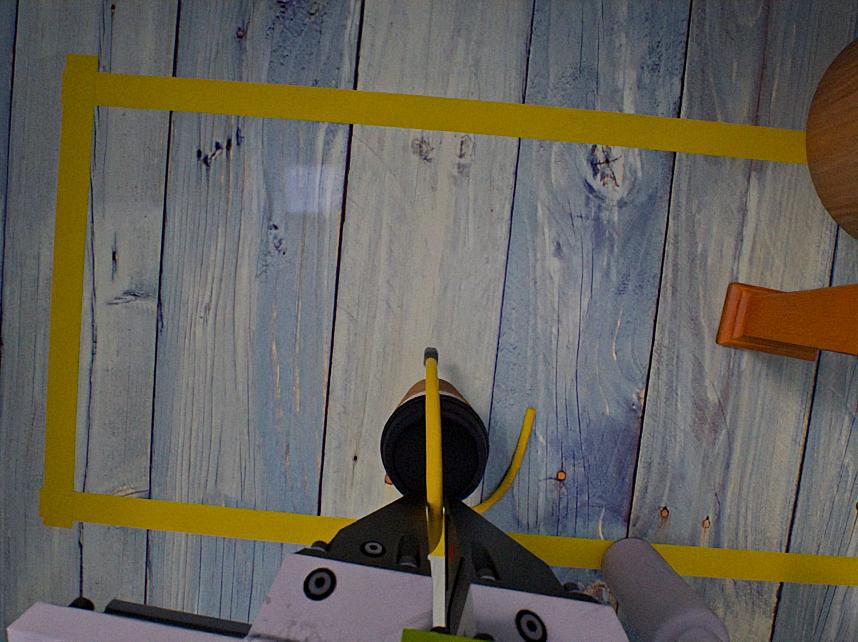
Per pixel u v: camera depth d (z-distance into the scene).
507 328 0.280
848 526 0.288
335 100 0.270
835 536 0.289
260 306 0.279
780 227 0.276
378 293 0.278
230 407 0.283
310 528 0.288
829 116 0.254
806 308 0.221
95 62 0.269
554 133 0.272
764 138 0.272
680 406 0.283
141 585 0.291
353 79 0.270
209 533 0.288
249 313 0.279
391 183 0.274
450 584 0.111
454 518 0.129
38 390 0.282
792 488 0.287
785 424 0.284
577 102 0.271
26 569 0.290
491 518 0.288
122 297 0.278
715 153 0.272
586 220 0.275
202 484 0.286
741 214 0.275
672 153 0.273
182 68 0.269
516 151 0.273
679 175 0.274
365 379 0.282
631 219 0.275
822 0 0.267
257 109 0.271
